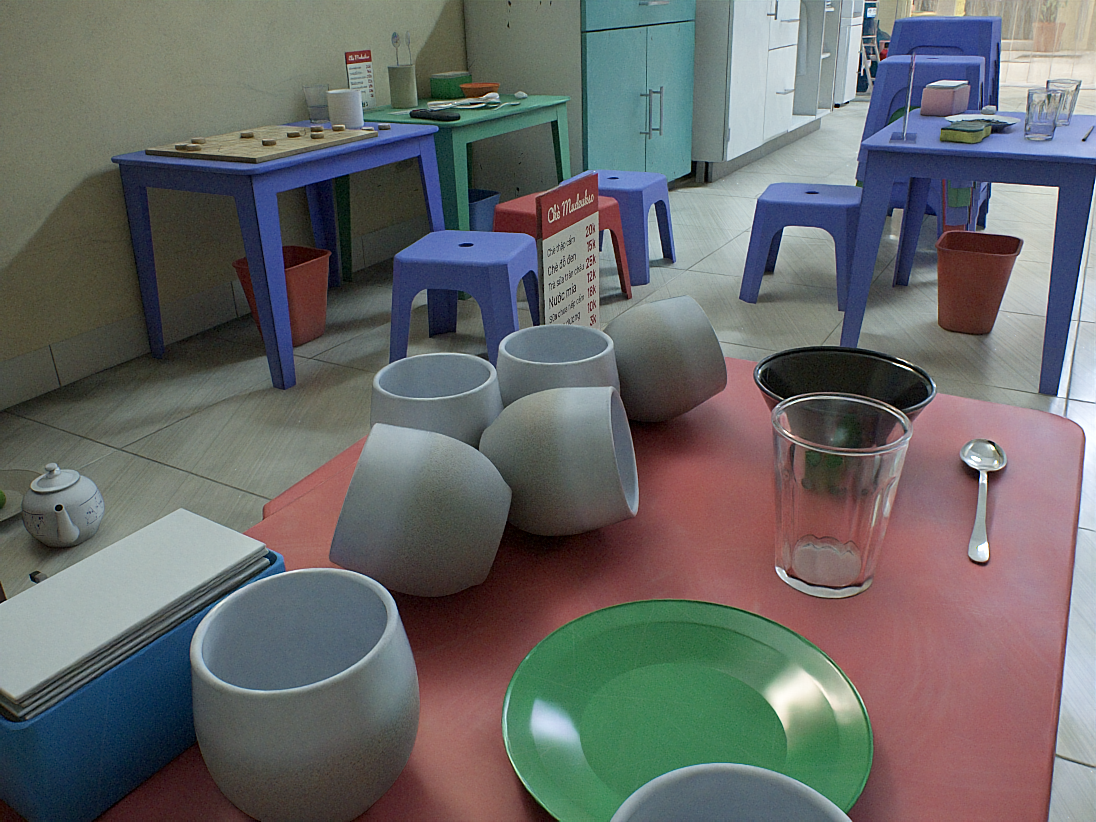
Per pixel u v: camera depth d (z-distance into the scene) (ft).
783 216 7.355
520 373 1.887
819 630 1.474
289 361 6.266
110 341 6.708
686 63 11.221
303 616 1.252
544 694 1.300
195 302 7.310
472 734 1.290
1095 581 4.023
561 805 1.108
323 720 1.020
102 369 6.693
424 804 1.179
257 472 5.197
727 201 11.288
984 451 1.994
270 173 5.857
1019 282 7.994
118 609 1.204
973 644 1.429
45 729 1.074
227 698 1.009
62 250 6.250
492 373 1.823
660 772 1.194
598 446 1.587
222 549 1.329
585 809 1.110
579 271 2.343
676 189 12.028
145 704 1.192
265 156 5.879
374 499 1.434
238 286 7.662
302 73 7.827
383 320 7.550
